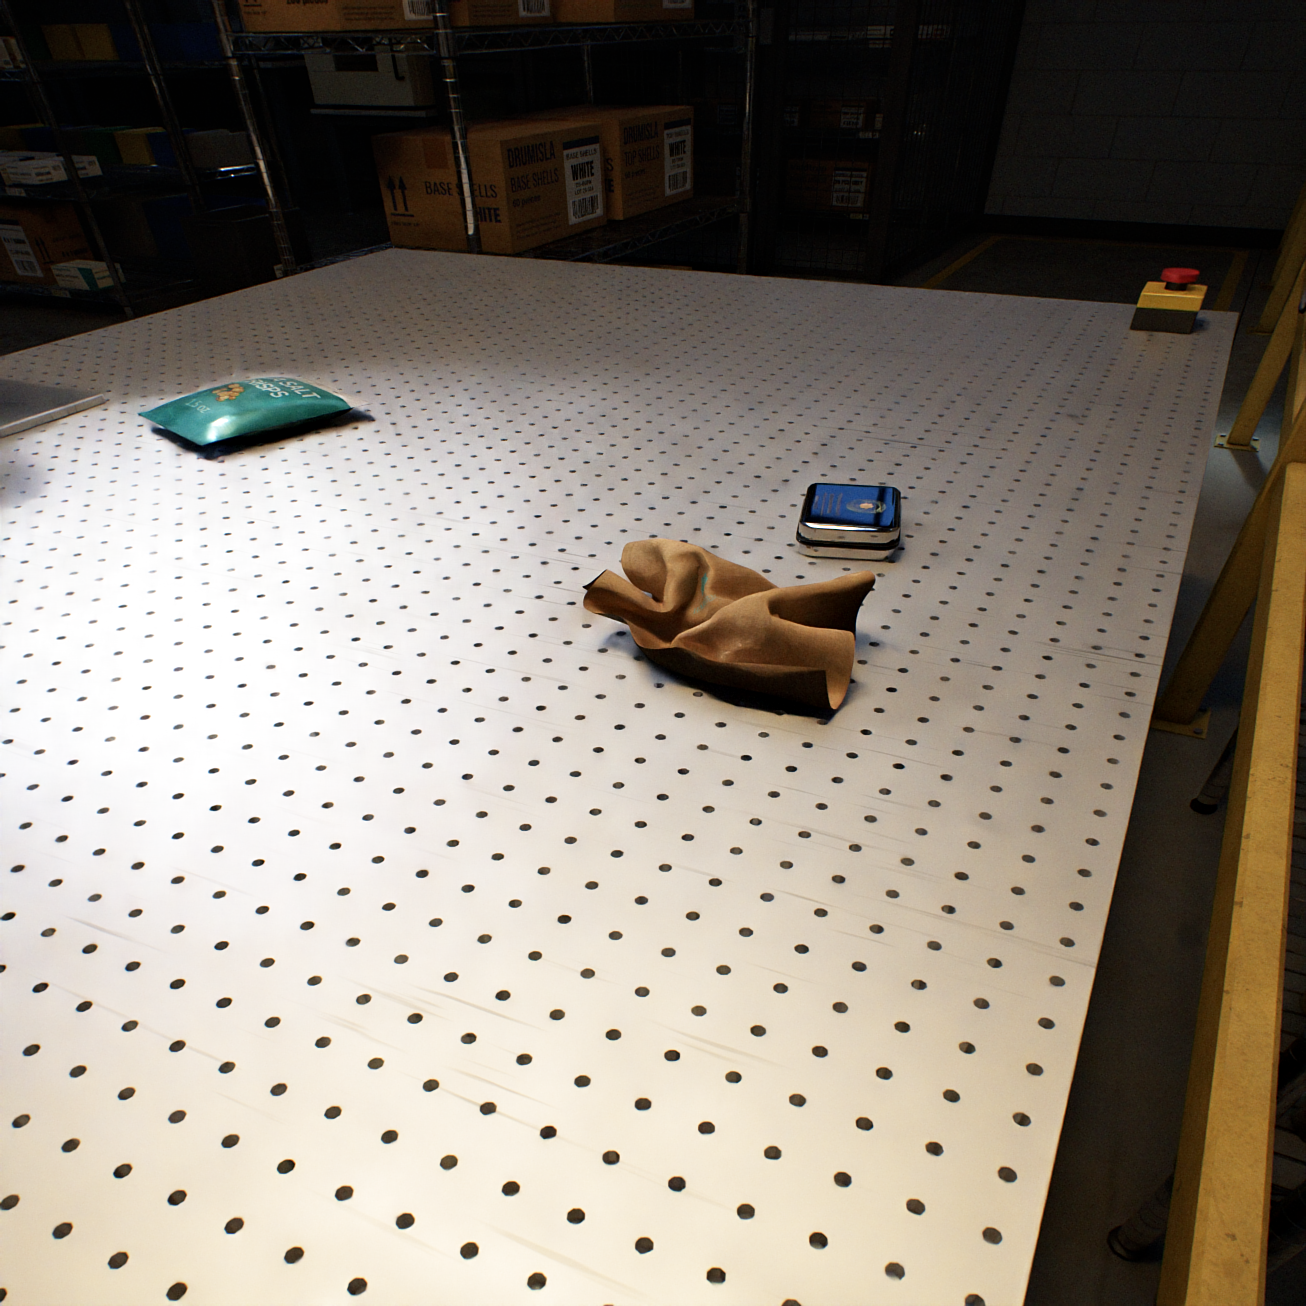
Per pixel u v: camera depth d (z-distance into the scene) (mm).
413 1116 383
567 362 1196
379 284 1552
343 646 668
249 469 930
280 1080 397
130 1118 384
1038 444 956
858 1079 394
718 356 1207
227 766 563
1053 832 509
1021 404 1048
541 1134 381
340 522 830
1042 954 444
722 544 786
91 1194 360
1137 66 4396
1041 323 1309
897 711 597
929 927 458
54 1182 364
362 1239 345
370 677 636
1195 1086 583
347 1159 369
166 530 822
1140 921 1276
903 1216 349
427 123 5251
